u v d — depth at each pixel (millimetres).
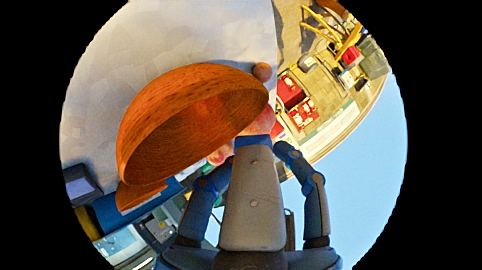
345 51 376
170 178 274
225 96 96
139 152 63
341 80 1267
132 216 120
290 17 466
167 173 95
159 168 88
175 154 111
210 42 51
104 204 73
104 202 76
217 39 51
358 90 1167
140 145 64
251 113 101
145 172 67
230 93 90
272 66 125
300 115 2060
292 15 431
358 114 1371
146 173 68
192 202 65
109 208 80
